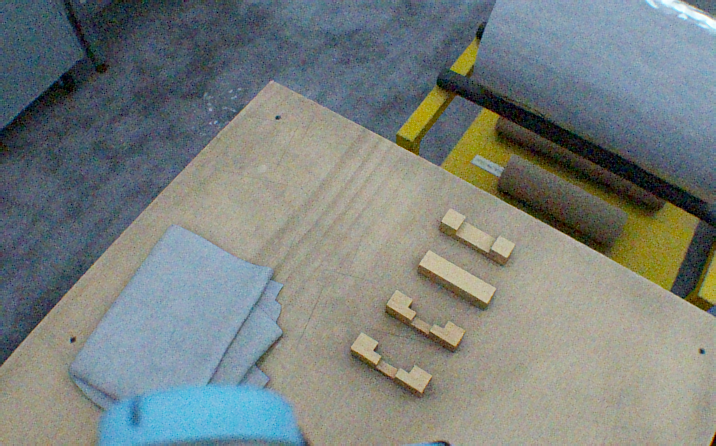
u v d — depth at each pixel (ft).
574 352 2.238
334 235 2.493
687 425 2.086
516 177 4.788
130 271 2.416
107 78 6.469
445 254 2.447
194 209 2.559
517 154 5.228
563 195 4.677
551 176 4.763
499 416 2.125
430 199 2.576
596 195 5.018
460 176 5.117
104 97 6.332
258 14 6.928
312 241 2.480
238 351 2.200
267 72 6.470
